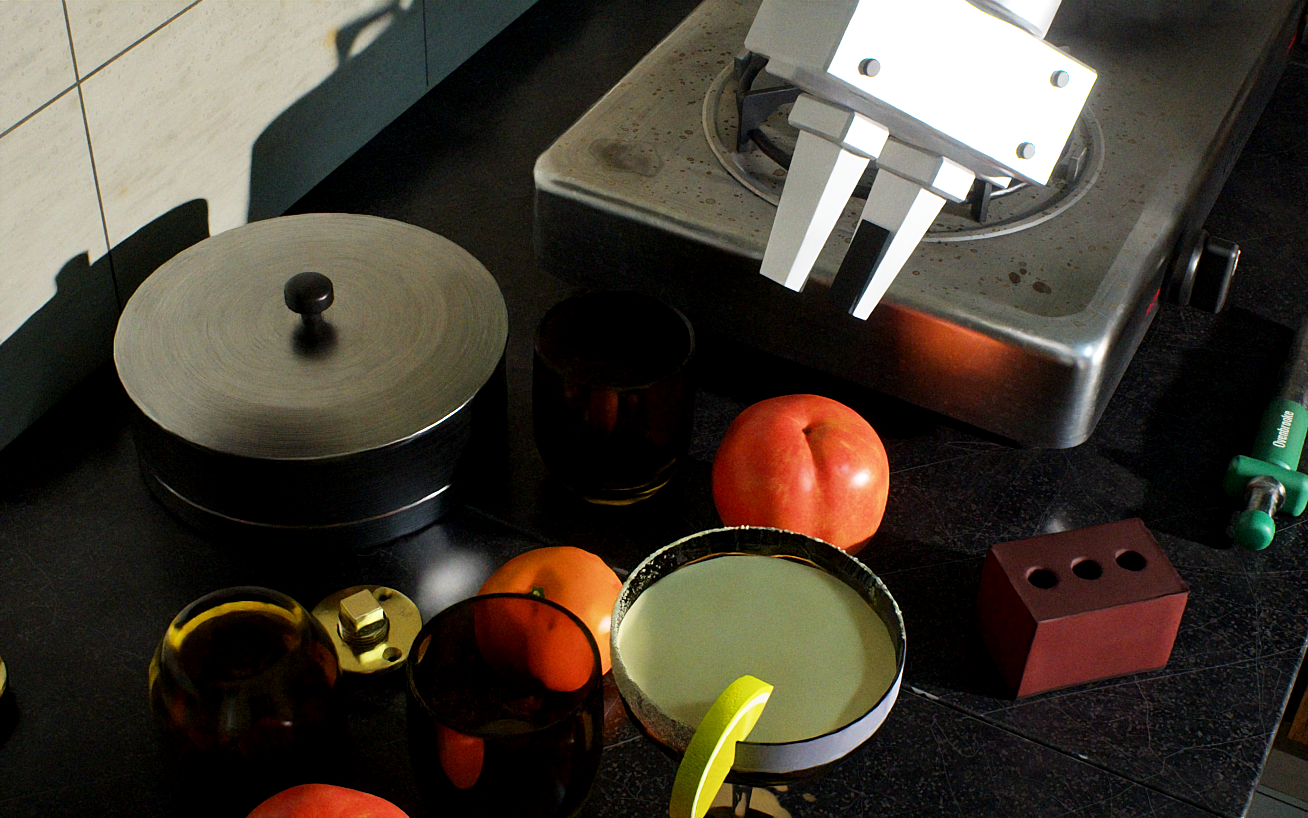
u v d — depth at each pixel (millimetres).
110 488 936
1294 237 1124
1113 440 982
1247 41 1117
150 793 796
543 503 936
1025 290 925
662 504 938
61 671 845
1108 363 906
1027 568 840
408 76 1201
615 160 1002
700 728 626
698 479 952
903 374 947
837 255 943
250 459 861
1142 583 833
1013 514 938
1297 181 1170
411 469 889
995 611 854
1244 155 1191
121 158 970
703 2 1137
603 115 1035
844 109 631
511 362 1018
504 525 926
